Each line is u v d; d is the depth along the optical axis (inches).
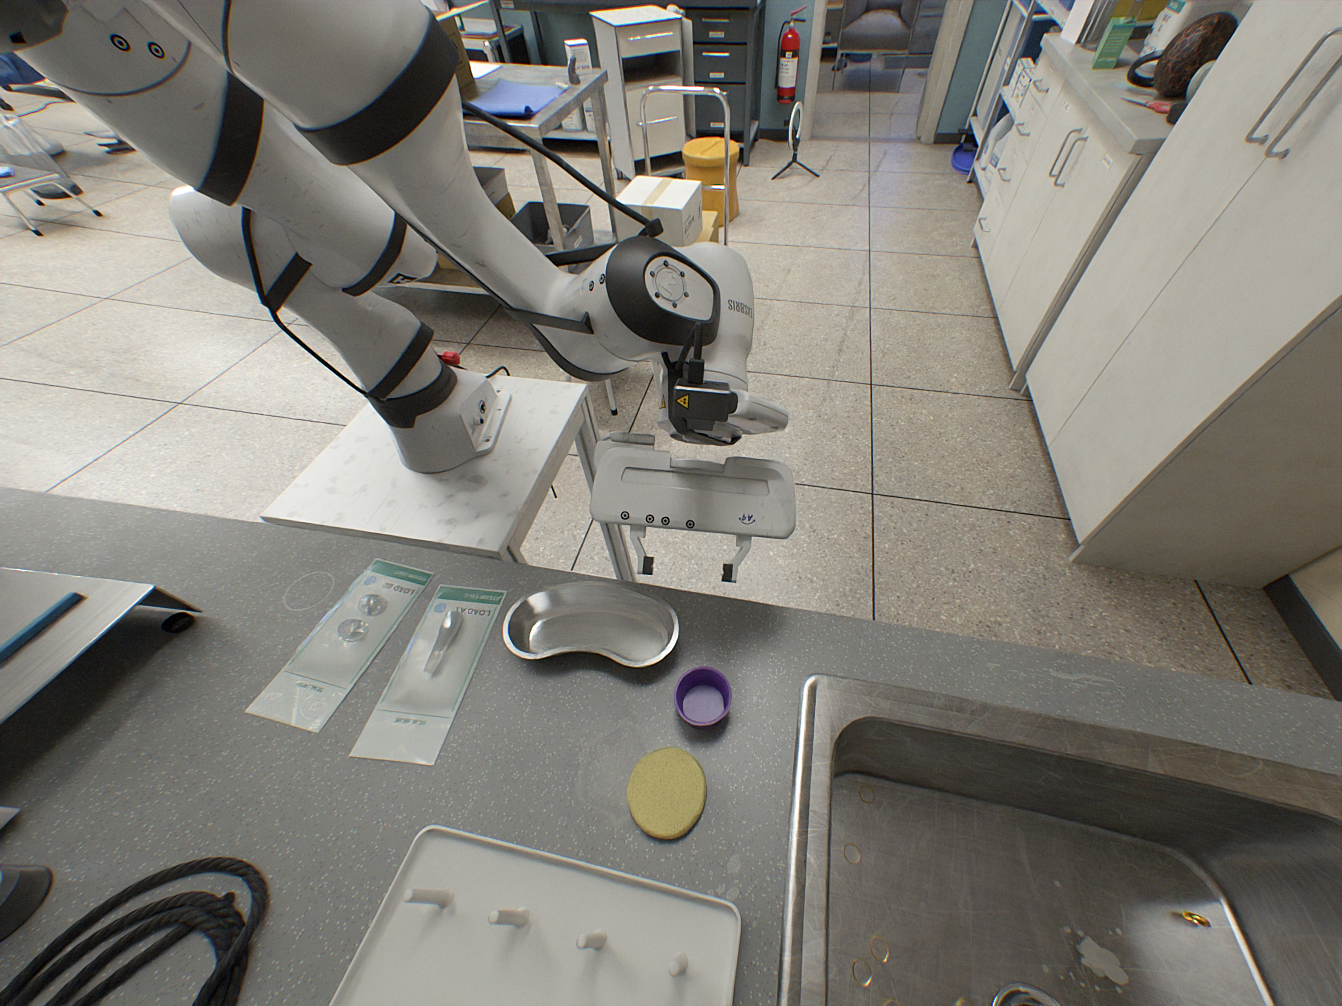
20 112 180.20
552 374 94.46
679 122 138.84
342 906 17.76
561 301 18.81
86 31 15.21
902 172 153.63
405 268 23.92
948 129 164.68
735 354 19.23
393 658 23.14
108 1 15.12
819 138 174.34
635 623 23.97
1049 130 88.10
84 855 19.13
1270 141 47.87
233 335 103.67
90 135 159.60
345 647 23.48
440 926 17.19
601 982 16.25
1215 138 53.97
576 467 79.44
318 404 90.12
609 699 21.81
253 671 22.95
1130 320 61.03
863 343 98.89
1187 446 50.98
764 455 80.33
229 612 24.82
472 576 25.79
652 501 19.25
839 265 118.65
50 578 22.93
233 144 18.21
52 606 21.69
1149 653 59.36
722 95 89.13
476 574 25.86
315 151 20.84
